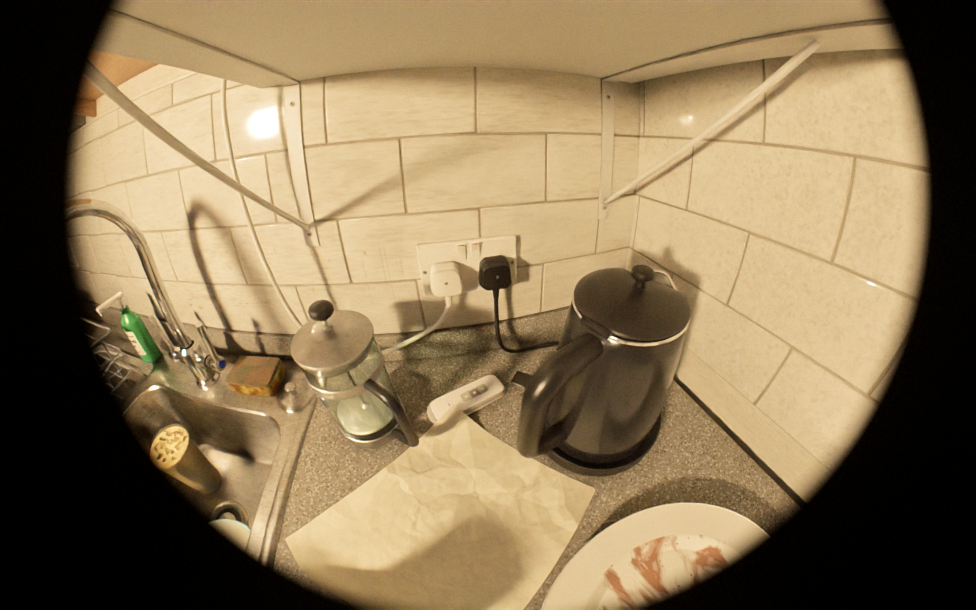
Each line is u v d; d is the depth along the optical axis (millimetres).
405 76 289
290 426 206
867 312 69
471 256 356
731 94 214
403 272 347
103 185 147
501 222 365
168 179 213
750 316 198
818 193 129
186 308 254
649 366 161
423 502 155
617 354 170
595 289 224
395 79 287
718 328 241
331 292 326
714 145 251
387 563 81
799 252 149
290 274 304
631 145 390
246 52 137
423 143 315
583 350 170
